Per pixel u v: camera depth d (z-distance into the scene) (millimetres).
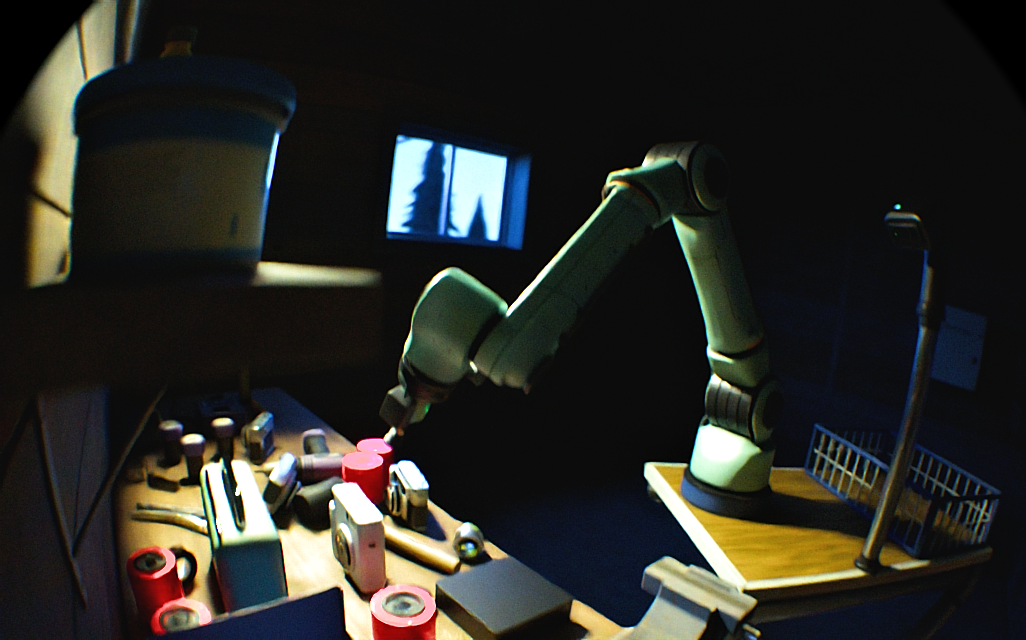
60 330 141
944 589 2231
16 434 195
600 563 2531
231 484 595
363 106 2367
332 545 804
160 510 816
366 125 2418
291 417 1435
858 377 3030
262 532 567
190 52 335
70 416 416
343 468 980
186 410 1384
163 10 1446
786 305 3364
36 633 150
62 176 298
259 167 256
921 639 786
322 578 747
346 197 2490
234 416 1231
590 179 3585
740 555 747
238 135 228
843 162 2820
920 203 531
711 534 810
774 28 3644
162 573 552
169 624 470
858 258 2899
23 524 177
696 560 2606
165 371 178
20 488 183
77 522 362
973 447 2425
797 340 3340
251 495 647
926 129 2283
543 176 3298
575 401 4120
